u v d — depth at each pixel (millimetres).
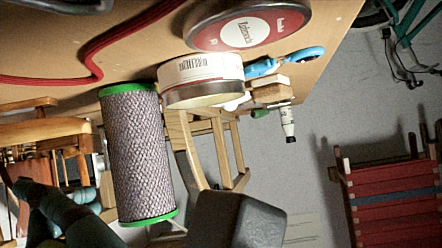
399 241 1346
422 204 1314
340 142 1690
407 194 1321
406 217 1329
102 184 817
